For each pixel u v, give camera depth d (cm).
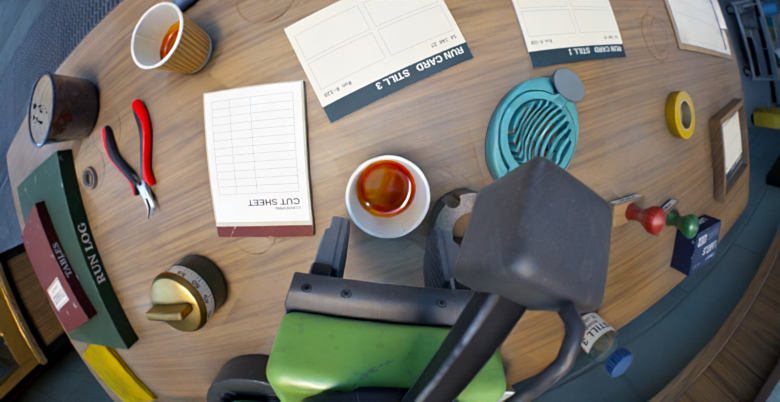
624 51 23.7
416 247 28.1
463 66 24.6
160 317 21.0
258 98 24.1
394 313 11.4
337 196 26.9
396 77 24.6
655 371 22.5
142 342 30.9
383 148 26.1
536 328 30.7
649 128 25.7
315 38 23.7
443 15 23.4
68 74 22.8
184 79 24.2
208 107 24.1
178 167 26.0
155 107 24.7
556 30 23.5
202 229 27.4
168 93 24.4
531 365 32.0
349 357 9.4
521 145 24.2
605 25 23.1
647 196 27.5
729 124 23.8
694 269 25.3
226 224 26.5
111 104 24.3
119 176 26.0
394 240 27.9
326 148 26.0
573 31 23.5
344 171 26.5
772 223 18.9
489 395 8.7
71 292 23.8
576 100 22.6
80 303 24.4
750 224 25.9
